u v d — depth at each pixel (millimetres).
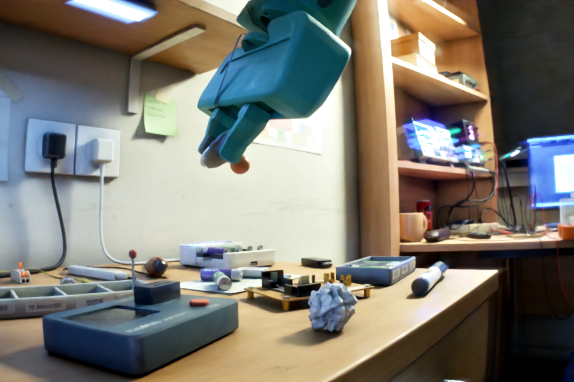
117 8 528
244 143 343
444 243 1288
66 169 633
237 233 948
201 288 447
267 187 1039
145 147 770
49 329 207
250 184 992
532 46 2083
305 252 1145
